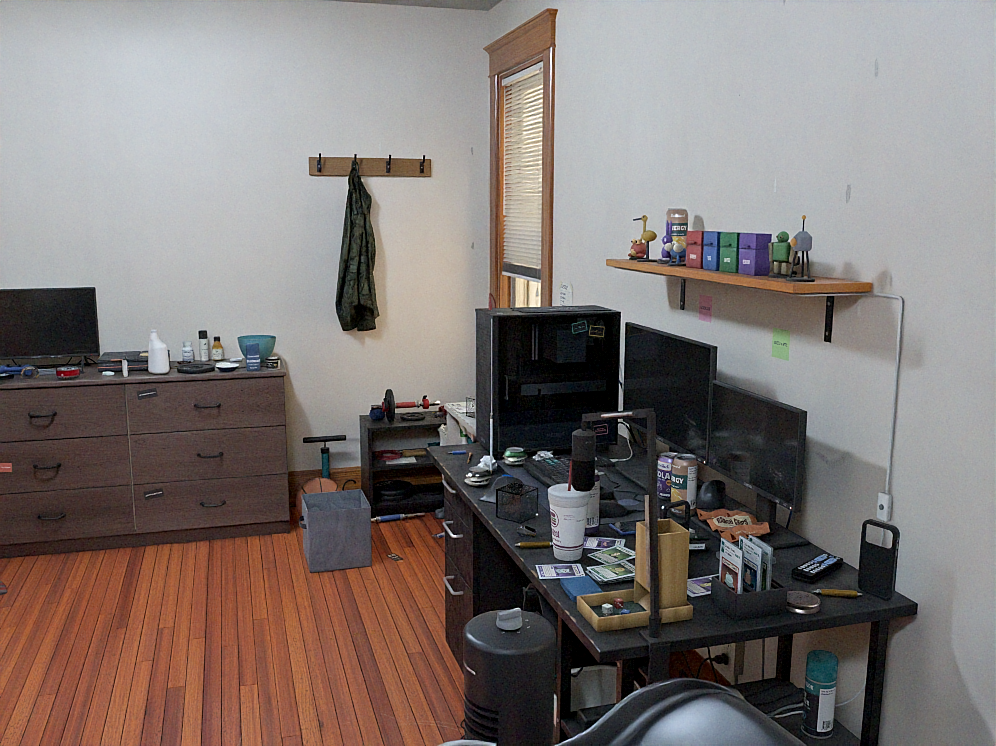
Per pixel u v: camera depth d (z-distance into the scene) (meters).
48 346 4.138
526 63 4.110
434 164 4.695
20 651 3.165
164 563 3.979
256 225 4.493
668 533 1.733
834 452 2.119
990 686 1.694
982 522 1.699
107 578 3.810
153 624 3.389
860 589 1.885
